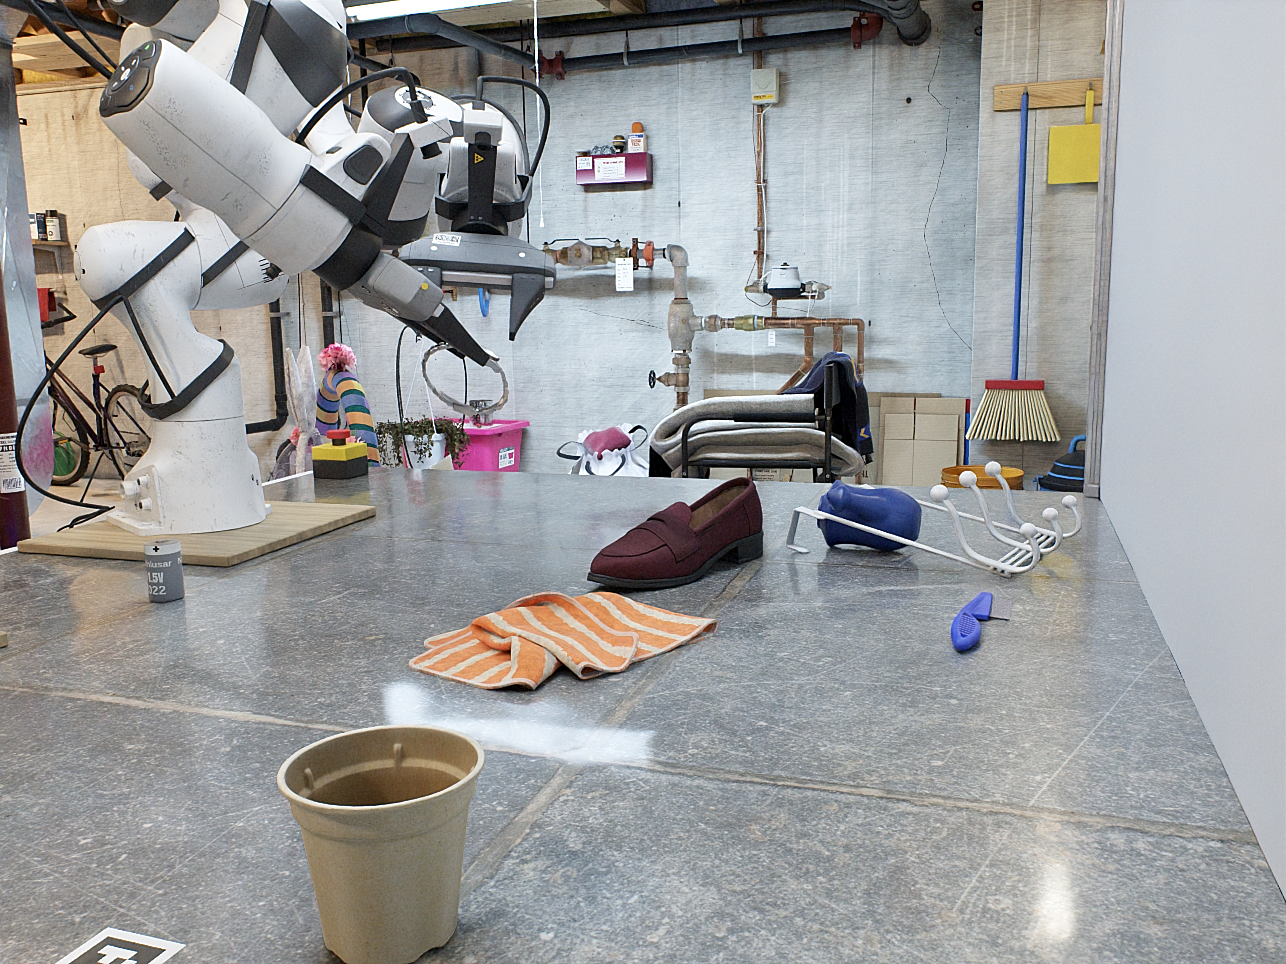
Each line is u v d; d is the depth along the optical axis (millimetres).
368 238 876
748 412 3771
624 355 5458
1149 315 1106
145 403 1361
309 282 5969
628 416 5503
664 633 958
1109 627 969
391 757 550
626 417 5507
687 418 3895
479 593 1117
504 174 1082
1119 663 875
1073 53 3937
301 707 810
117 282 1292
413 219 1186
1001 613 1008
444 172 1136
